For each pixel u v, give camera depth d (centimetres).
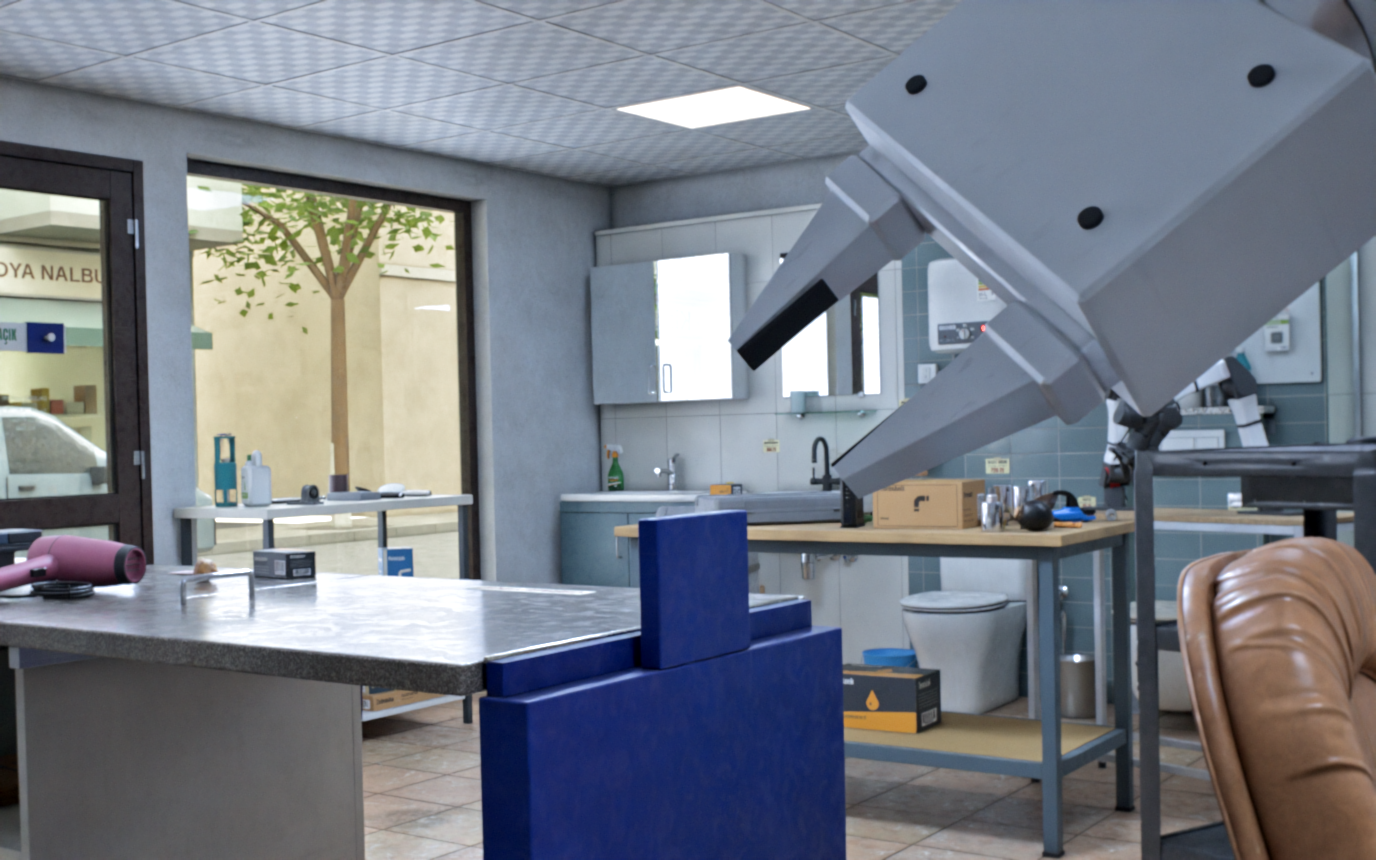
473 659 148.9
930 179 42.1
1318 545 158.3
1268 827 139.7
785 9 467.5
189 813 216.6
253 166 619.5
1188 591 152.0
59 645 184.7
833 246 45.5
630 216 791.5
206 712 219.2
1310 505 318.4
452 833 454.8
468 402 724.1
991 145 41.2
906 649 677.5
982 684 617.2
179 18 460.6
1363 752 153.3
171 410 579.0
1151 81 39.1
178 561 580.8
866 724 467.2
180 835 215.4
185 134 585.4
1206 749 142.3
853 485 41.4
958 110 42.6
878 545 440.6
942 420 40.0
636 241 770.5
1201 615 148.5
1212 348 39.4
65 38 479.2
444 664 146.9
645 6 461.4
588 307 782.0
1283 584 145.7
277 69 527.5
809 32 496.5
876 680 465.0
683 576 163.6
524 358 741.8
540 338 751.5
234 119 604.1
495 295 725.6
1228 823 141.1
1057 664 410.8
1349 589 154.9
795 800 181.7
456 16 467.1
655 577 160.4
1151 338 38.5
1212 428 586.7
